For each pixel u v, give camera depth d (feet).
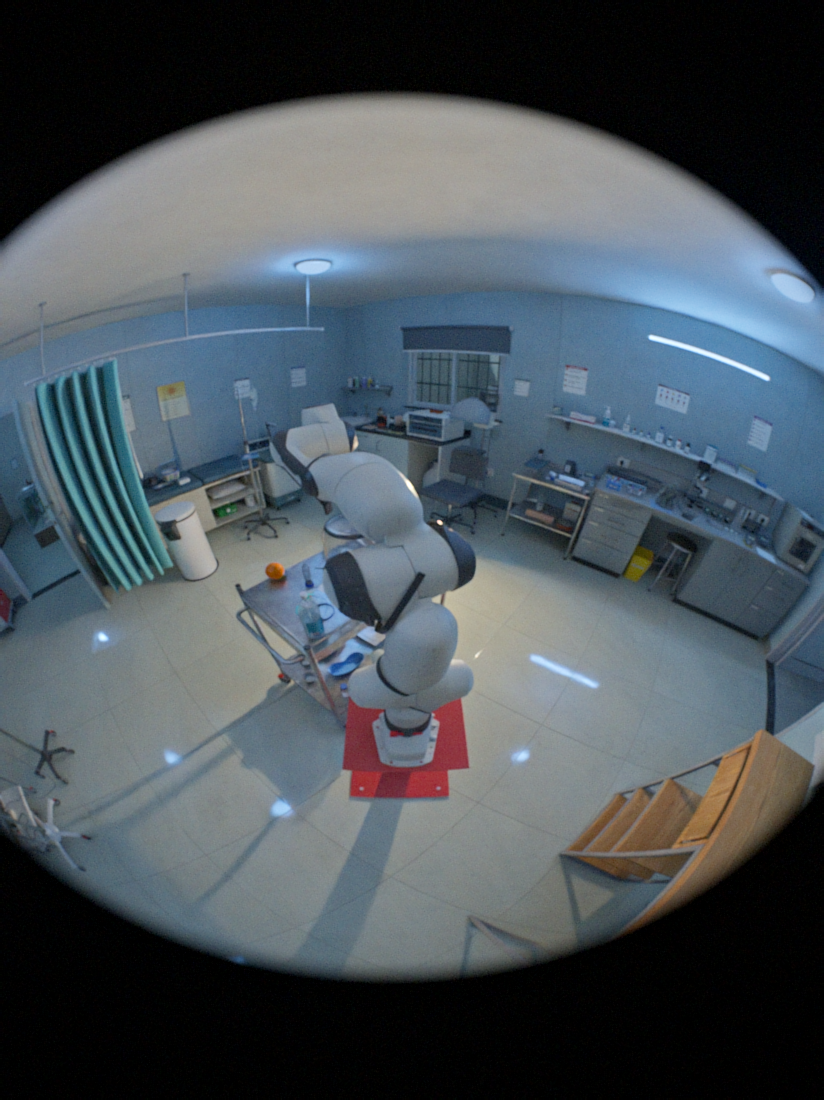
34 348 3.549
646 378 6.018
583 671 5.431
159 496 7.932
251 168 0.842
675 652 5.362
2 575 5.177
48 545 9.385
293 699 5.135
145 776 3.053
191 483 8.629
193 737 4.086
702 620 6.049
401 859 2.408
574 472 9.003
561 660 5.761
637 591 7.422
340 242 3.727
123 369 6.457
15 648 4.464
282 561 8.873
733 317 2.487
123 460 5.126
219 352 8.622
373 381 12.435
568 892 1.222
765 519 4.780
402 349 10.687
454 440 10.263
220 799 3.082
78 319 3.600
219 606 7.193
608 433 7.712
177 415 8.753
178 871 1.420
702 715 3.655
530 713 4.755
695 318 3.834
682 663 5.030
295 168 1.037
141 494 5.698
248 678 5.460
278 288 6.696
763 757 0.773
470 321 8.422
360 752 2.374
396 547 1.416
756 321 1.924
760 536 4.593
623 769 3.267
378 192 1.843
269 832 2.689
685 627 5.972
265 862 2.122
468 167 1.074
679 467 6.591
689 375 5.038
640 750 3.507
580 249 2.814
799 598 3.579
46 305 1.951
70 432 3.828
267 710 4.865
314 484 1.679
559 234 2.466
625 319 5.354
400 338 10.438
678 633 5.851
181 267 3.337
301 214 2.344
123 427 4.708
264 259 4.114
